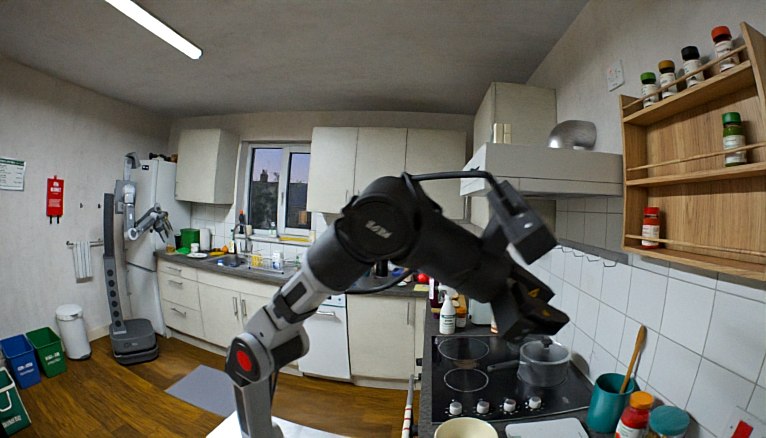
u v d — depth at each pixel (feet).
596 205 3.054
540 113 4.276
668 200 1.917
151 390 3.247
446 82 6.175
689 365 1.382
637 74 2.296
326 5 3.331
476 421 1.872
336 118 8.194
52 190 2.657
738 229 1.221
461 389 2.585
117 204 4.090
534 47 4.441
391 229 0.746
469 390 2.568
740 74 1.020
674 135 1.849
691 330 1.462
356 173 7.109
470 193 3.097
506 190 0.959
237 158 7.868
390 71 5.635
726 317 1.188
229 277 5.919
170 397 3.401
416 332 6.219
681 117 1.758
